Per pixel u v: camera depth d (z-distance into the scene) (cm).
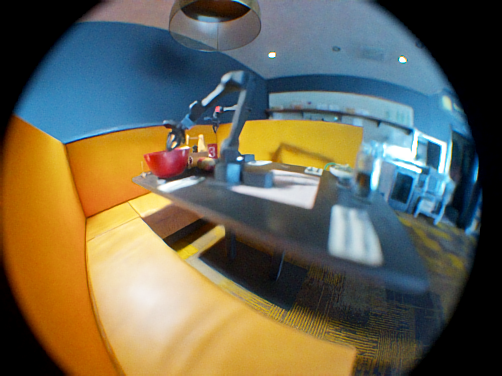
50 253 16.5
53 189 29.0
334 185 57.7
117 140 97.3
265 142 158.9
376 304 55.5
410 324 26.5
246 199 44.4
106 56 53.0
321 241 25.0
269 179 51.3
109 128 84.9
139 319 31.2
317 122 116.9
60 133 52.3
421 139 222.1
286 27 87.6
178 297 42.3
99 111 77.7
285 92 265.2
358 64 116.7
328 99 218.9
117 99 87.3
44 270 10.9
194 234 147.4
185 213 136.7
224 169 55.2
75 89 46.9
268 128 150.3
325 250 22.6
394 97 123.8
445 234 72.4
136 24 50.3
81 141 68.8
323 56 134.7
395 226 25.3
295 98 260.0
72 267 27.6
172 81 125.8
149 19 51.5
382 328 38.0
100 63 52.8
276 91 277.6
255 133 162.0
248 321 35.0
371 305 56.6
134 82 92.6
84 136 67.9
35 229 12.1
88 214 88.2
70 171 63.0
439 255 54.1
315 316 63.6
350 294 70.8
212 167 82.7
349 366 14.4
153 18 52.3
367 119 185.4
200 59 138.7
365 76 141.8
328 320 58.8
